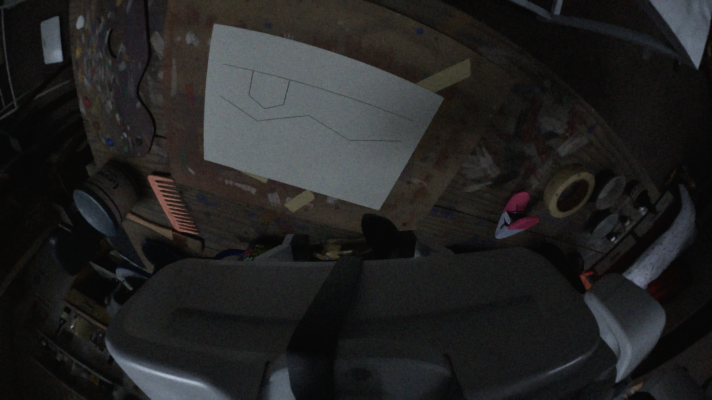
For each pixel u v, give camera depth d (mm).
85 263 755
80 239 666
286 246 140
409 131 270
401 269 102
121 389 1077
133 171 309
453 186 335
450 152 289
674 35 131
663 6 108
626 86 774
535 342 57
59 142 350
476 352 59
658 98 750
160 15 168
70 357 849
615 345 108
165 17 171
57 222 285
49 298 1109
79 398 680
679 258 1512
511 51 208
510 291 83
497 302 79
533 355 53
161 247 435
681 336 957
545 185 331
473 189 338
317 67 222
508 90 231
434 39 202
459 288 88
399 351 51
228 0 168
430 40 203
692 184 948
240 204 359
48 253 1376
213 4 168
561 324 61
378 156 293
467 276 95
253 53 208
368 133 273
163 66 202
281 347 66
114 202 271
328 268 104
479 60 212
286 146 282
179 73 212
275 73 224
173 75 212
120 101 223
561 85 225
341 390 52
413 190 329
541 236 418
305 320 60
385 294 88
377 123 264
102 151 277
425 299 84
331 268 104
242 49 204
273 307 80
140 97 230
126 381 1156
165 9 165
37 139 266
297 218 378
